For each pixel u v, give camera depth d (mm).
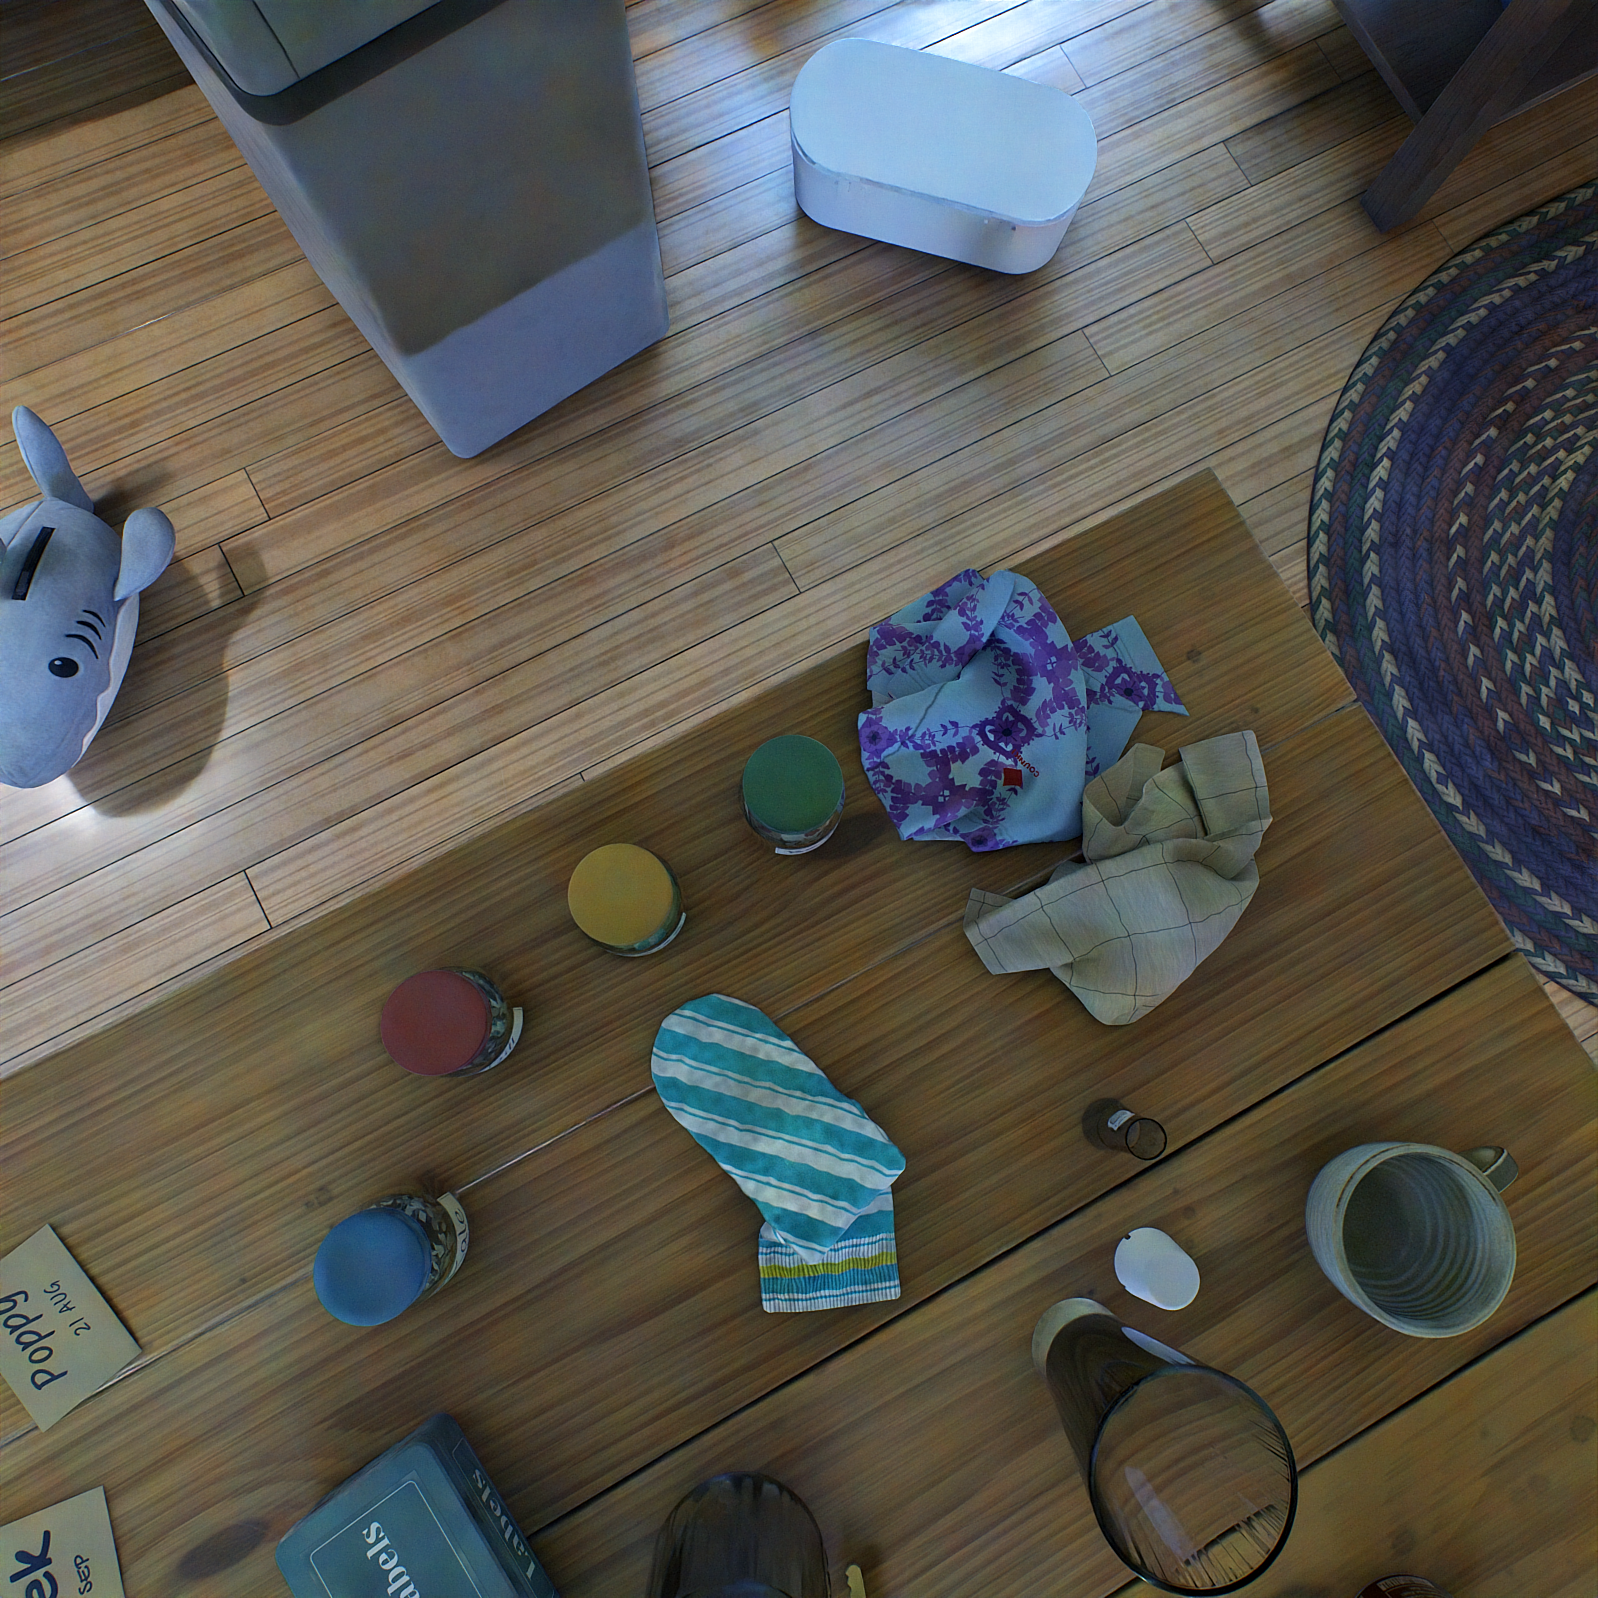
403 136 1001
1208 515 746
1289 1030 688
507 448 1517
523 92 1043
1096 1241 661
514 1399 632
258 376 1518
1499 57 1365
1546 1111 687
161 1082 653
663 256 1578
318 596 1469
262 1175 646
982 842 680
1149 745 708
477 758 1441
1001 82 1425
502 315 1289
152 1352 628
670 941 666
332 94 917
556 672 1465
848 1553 626
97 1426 620
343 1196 646
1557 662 1526
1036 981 687
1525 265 1632
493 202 1134
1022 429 1557
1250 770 704
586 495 1510
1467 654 1521
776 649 1485
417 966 671
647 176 1255
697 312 1565
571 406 1532
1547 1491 649
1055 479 1546
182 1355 628
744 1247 652
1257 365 1591
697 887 687
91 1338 625
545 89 1056
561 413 1530
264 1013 662
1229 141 1654
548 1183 653
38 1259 631
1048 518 1535
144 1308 632
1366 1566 638
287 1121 652
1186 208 1630
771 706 709
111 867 1396
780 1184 638
